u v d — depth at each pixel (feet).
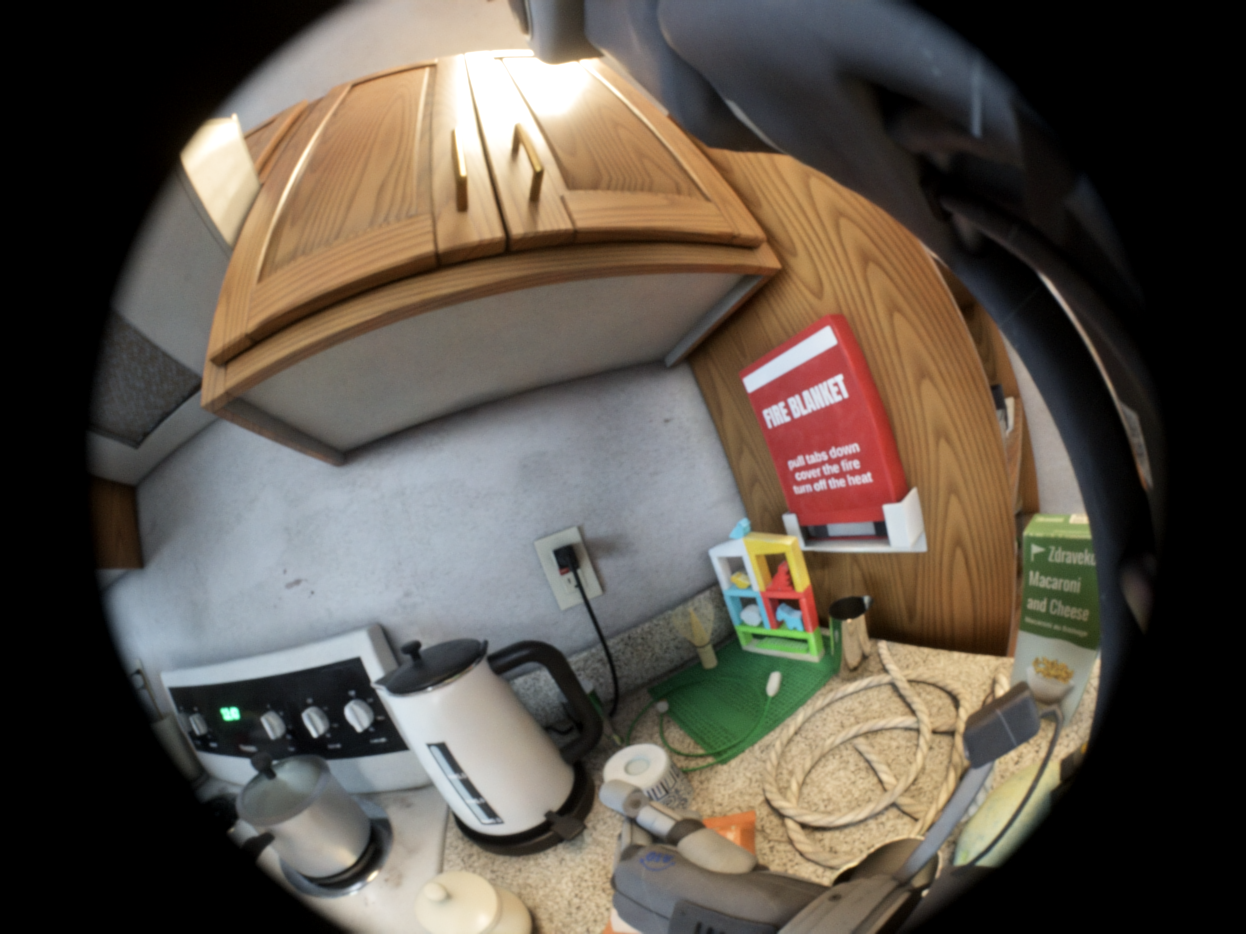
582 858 0.514
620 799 0.346
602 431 1.779
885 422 0.953
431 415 1.433
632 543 1.727
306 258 0.462
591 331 1.295
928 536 0.905
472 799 0.582
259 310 0.405
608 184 0.803
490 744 0.690
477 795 0.591
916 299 0.718
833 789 0.518
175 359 0.432
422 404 1.279
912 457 0.919
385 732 0.912
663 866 0.201
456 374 1.178
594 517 1.687
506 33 0.978
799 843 0.373
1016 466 0.778
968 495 0.728
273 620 0.972
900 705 0.675
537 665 1.456
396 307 0.603
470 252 0.642
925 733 0.469
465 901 0.208
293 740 0.666
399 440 1.424
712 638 1.709
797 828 0.425
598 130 0.848
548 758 0.804
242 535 0.974
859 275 0.871
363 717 0.857
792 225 1.011
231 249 0.380
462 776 0.603
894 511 0.902
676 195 0.899
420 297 0.625
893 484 0.914
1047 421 1.299
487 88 0.737
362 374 0.849
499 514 1.538
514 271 0.711
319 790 0.409
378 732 0.899
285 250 0.441
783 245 1.097
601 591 1.615
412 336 0.822
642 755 0.798
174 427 0.635
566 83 0.895
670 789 0.674
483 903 0.219
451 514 1.461
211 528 0.861
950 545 0.815
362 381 0.884
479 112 0.697
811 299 1.100
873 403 0.942
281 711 0.702
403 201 0.575
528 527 1.573
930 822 0.198
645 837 0.278
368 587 1.248
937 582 0.877
